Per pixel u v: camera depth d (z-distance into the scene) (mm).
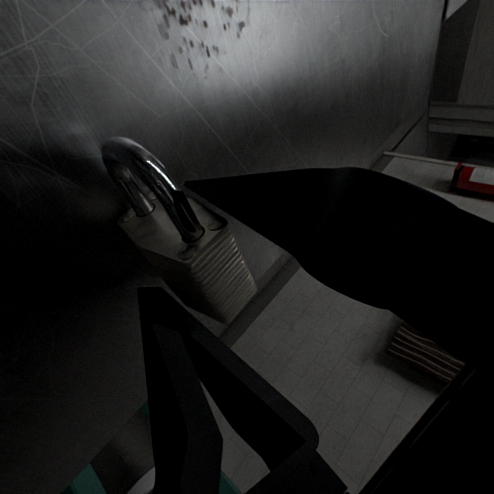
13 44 74
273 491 78
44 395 109
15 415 104
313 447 96
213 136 125
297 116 160
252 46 125
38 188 87
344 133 201
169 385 88
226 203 85
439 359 1298
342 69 176
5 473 109
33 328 99
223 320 106
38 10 76
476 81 2641
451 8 262
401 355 1348
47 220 91
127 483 1078
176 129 112
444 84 2797
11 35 74
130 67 94
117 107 95
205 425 82
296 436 98
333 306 1703
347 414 1322
